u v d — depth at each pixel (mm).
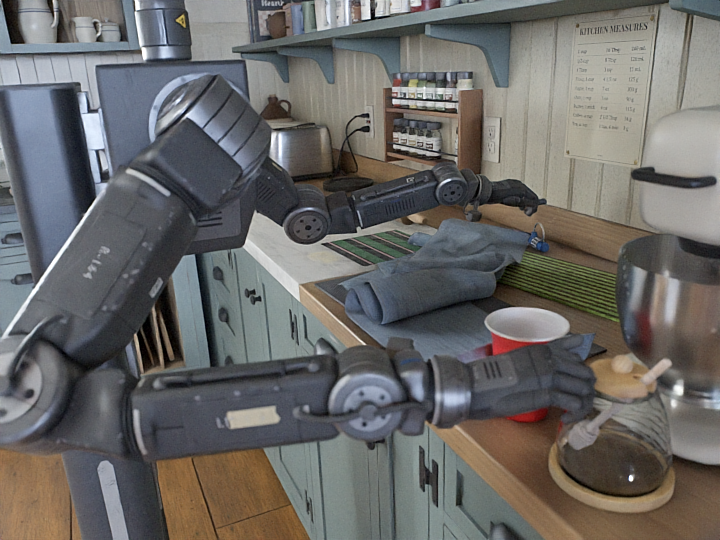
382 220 1216
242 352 2095
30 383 494
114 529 843
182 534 1839
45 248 715
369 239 1495
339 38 1840
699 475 614
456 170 1202
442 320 991
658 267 764
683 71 1059
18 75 2522
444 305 1027
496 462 650
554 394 509
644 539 536
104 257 548
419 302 997
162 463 2179
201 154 581
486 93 1574
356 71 2258
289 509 1924
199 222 751
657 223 633
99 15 2576
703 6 817
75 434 495
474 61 1596
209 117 585
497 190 1232
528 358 533
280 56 2906
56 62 2564
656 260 761
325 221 1167
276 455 1876
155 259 564
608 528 551
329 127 2599
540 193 1452
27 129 671
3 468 2188
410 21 1358
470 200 1217
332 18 1863
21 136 671
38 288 538
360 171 2341
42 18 2346
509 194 1235
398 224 1627
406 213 1216
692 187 556
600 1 976
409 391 513
